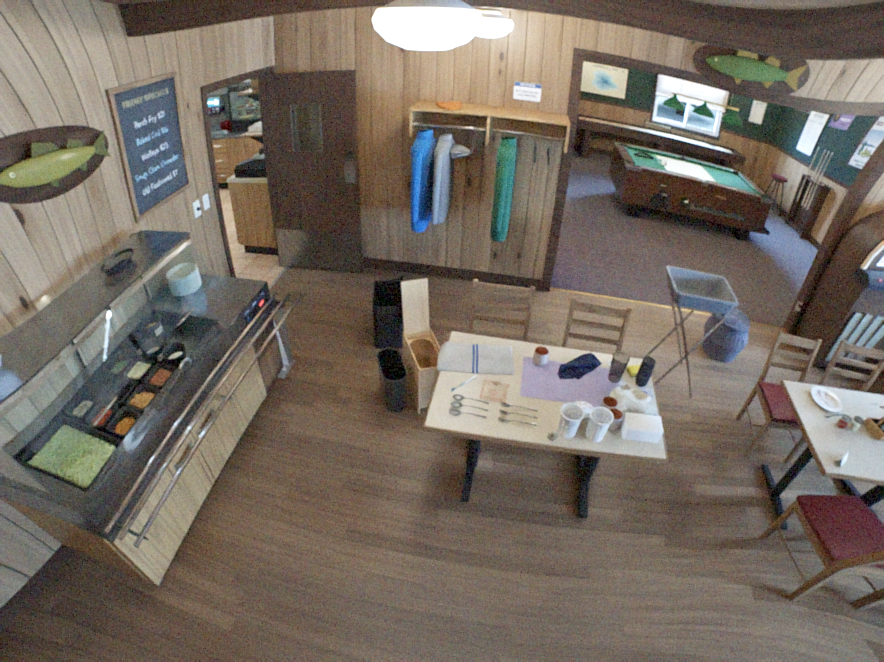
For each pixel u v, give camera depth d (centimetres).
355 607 214.0
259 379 302.1
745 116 749.8
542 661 190.8
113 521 157.1
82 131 188.6
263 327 267.4
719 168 635.2
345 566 233.2
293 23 339.5
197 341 261.5
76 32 176.5
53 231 186.2
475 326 408.1
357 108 382.9
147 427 191.8
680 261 526.4
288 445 298.6
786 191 712.5
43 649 178.3
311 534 247.8
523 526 257.0
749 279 505.1
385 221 447.0
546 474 287.1
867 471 188.7
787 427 264.1
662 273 499.0
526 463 294.0
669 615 204.8
